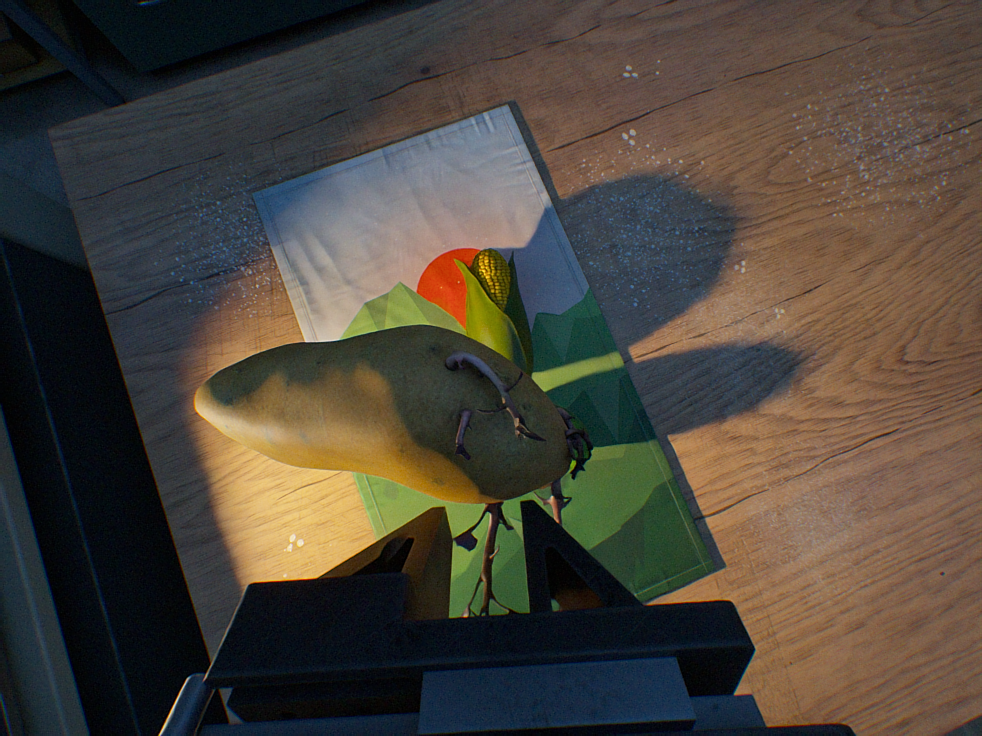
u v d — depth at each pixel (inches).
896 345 18.35
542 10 19.97
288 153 18.65
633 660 2.71
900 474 17.63
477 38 19.67
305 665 2.77
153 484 22.51
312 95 19.04
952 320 18.58
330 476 16.92
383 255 18.04
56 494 18.00
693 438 17.56
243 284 17.82
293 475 16.88
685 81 19.71
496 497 5.09
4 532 14.99
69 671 15.04
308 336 17.49
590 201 18.78
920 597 17.00
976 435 17.94
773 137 19.47
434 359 4.71
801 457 17.59
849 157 19.46
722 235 18.77
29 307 19.49
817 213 19.05
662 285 18.38
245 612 3.09
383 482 16.82
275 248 17.93
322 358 4.95
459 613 16.28
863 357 18.24
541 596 4.00
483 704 2.59
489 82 19.40
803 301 18.48
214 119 18.75
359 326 17.61
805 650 16.61
